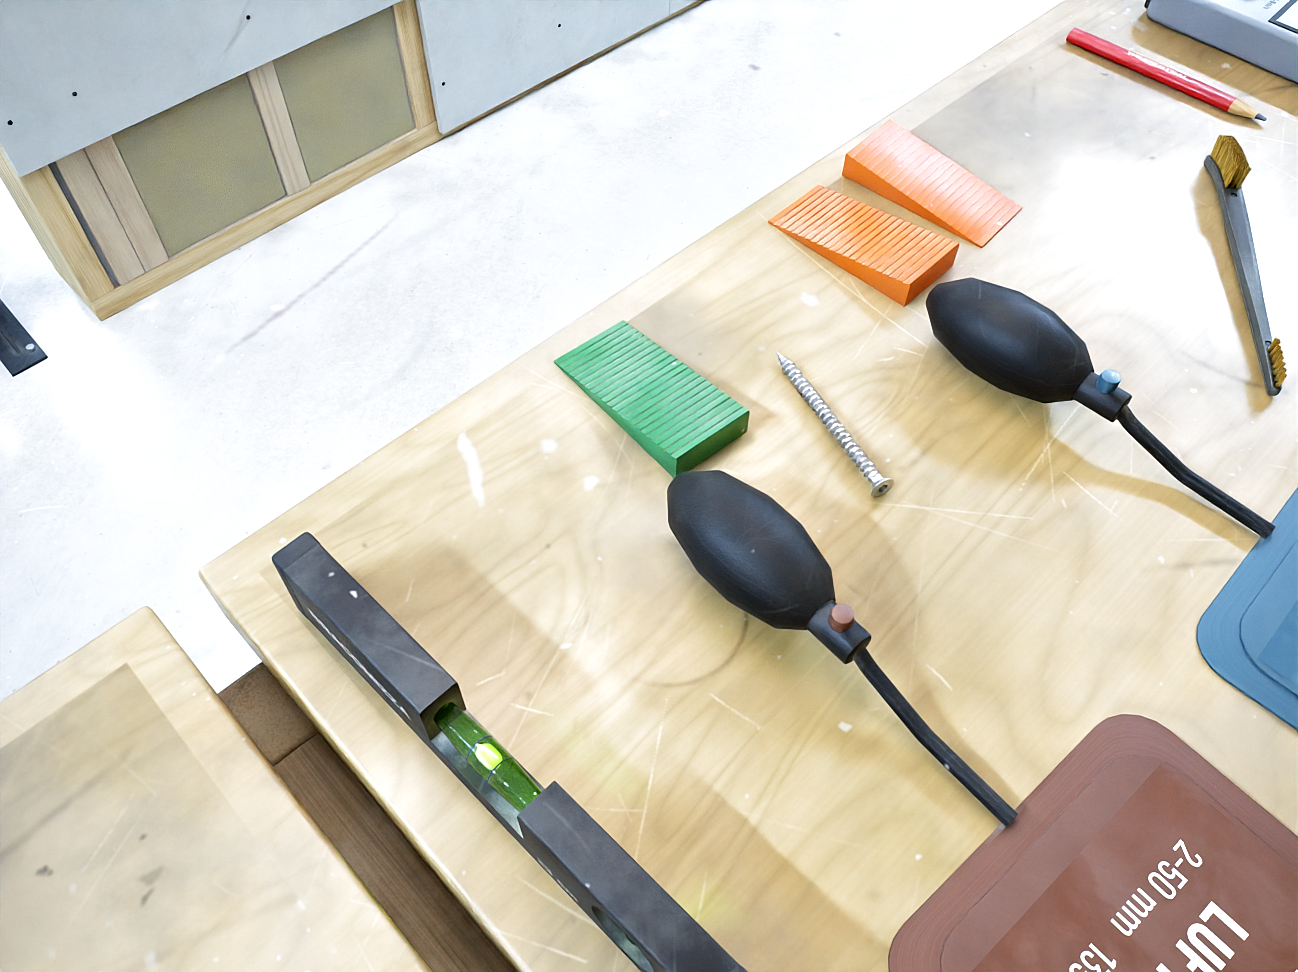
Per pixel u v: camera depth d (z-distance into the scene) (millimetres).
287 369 1674
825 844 374
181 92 1577
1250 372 505
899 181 571
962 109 625
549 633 422
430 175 1954
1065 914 356
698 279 539
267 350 1698
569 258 1826
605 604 429
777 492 462
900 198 571
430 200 1913
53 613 1417
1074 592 434
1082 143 607
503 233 1862
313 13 1651
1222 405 493
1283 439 481
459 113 1991
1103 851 369
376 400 1638
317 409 1627
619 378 492
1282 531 450
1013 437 481
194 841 373
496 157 1986
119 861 368
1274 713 402
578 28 2073
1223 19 650
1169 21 673
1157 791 381
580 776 388
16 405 1628
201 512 1514
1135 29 678
